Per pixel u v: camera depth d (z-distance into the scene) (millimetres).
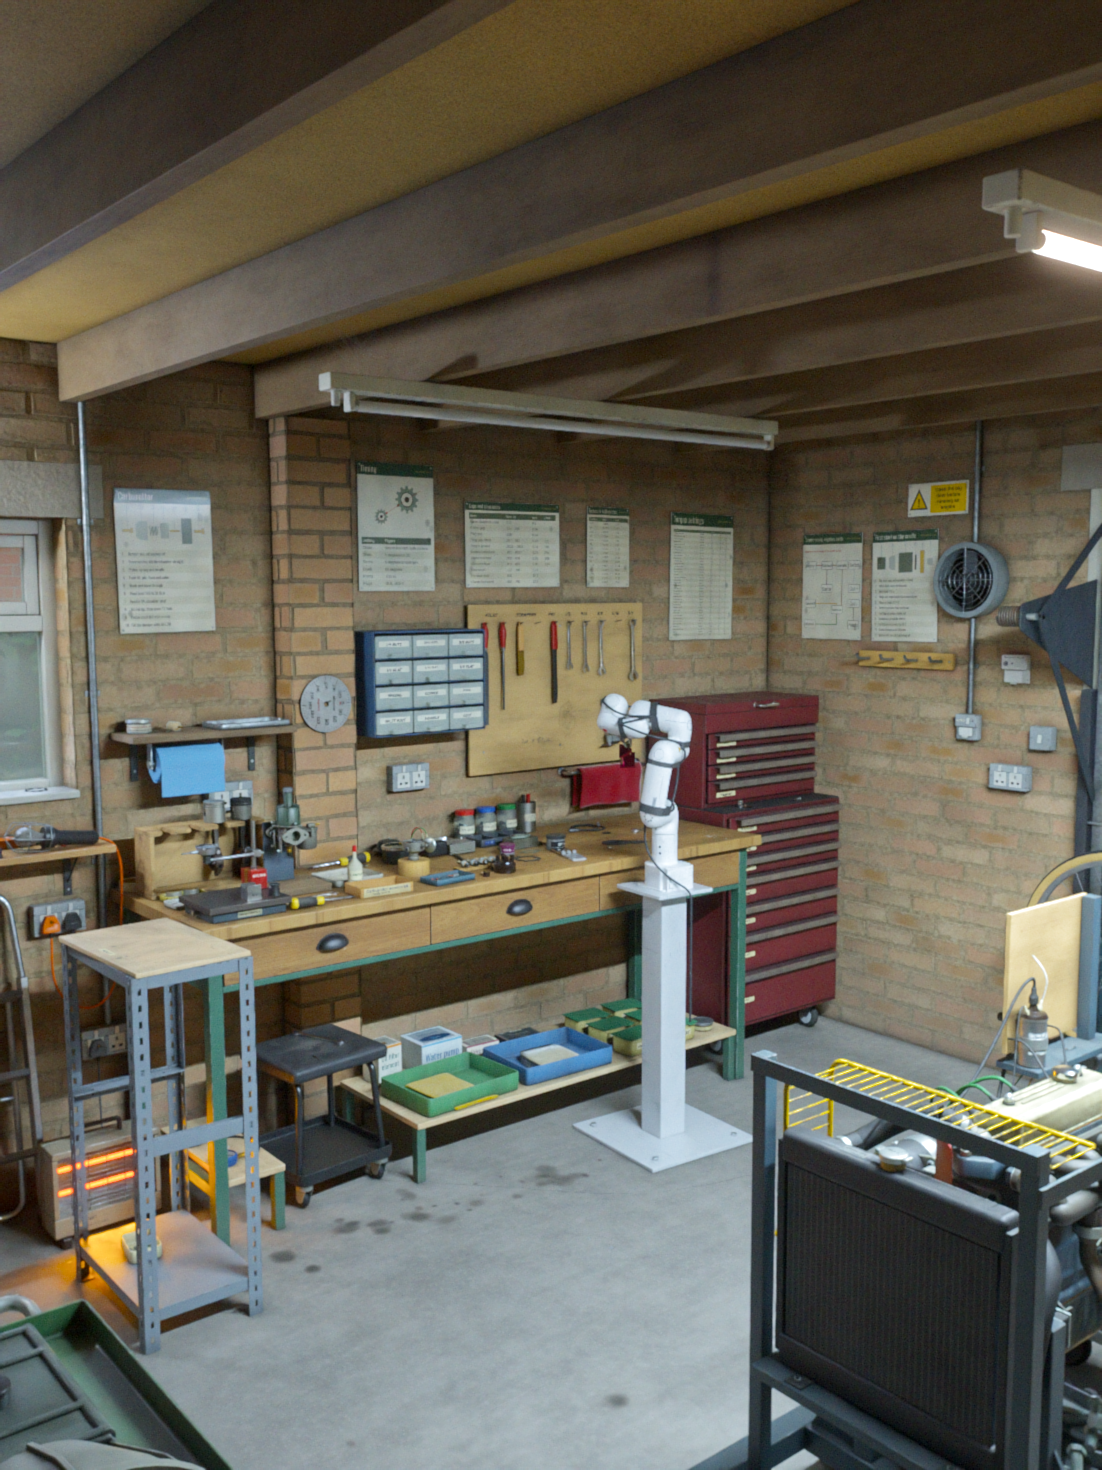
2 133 2028
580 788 5034
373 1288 3420
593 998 5215
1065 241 1774
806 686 5517
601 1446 2785
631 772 5136
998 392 4134
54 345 3733
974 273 2829
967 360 3534
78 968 3928
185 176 1722
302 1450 2776
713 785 5022
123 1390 1667
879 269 2302
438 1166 4142
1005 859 4851
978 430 4785
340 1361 3096
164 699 4022
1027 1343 1915
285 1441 2806
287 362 3943
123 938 3336
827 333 3141
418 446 4506
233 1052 4264
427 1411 2906
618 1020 4753
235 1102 4284
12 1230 3738
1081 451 4510
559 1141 4327
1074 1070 2381
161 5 1587
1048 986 2884
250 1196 3260
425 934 3944
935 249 2213
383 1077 4224
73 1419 1259
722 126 1764
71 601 3825
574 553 4966
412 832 4423
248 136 1571
